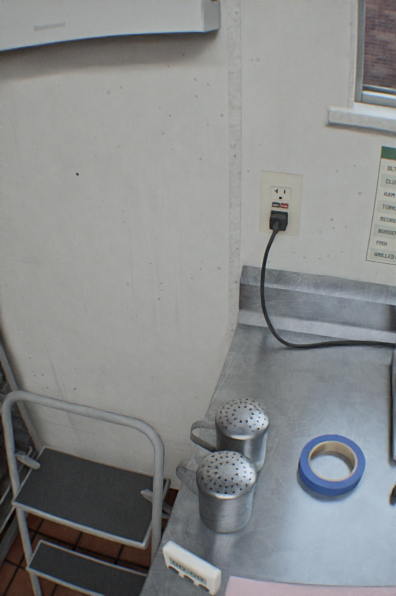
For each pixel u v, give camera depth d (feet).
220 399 2.501
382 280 2.781
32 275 3.530
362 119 2.188
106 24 1.954
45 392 4.382
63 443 4.855
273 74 2.252
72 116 2.677
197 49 2.268
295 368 2.664
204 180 2.723
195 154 2.640
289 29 2.081
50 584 4.274
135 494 3.582
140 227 3.027
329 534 1.837
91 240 3.189
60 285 3.510
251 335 2.902
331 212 2.626
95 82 2.512
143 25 1.924
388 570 1.656
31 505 3.462
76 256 3.305
